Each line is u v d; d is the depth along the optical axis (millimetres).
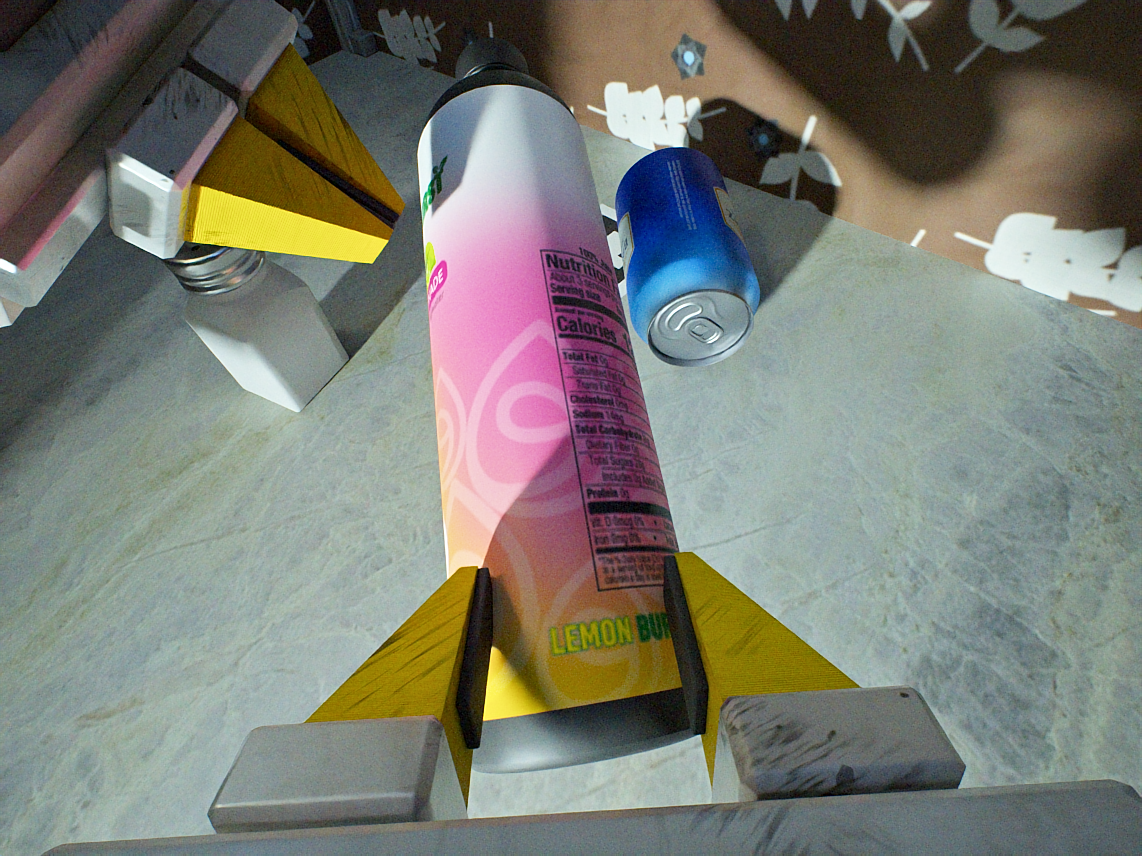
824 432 288
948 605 235
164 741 229
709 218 289
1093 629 226
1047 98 274
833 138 352
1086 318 317
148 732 231
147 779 221
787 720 69
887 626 233
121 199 108
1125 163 271
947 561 246
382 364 338
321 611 254
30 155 89
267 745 70
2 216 90
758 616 90
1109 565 240
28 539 288
